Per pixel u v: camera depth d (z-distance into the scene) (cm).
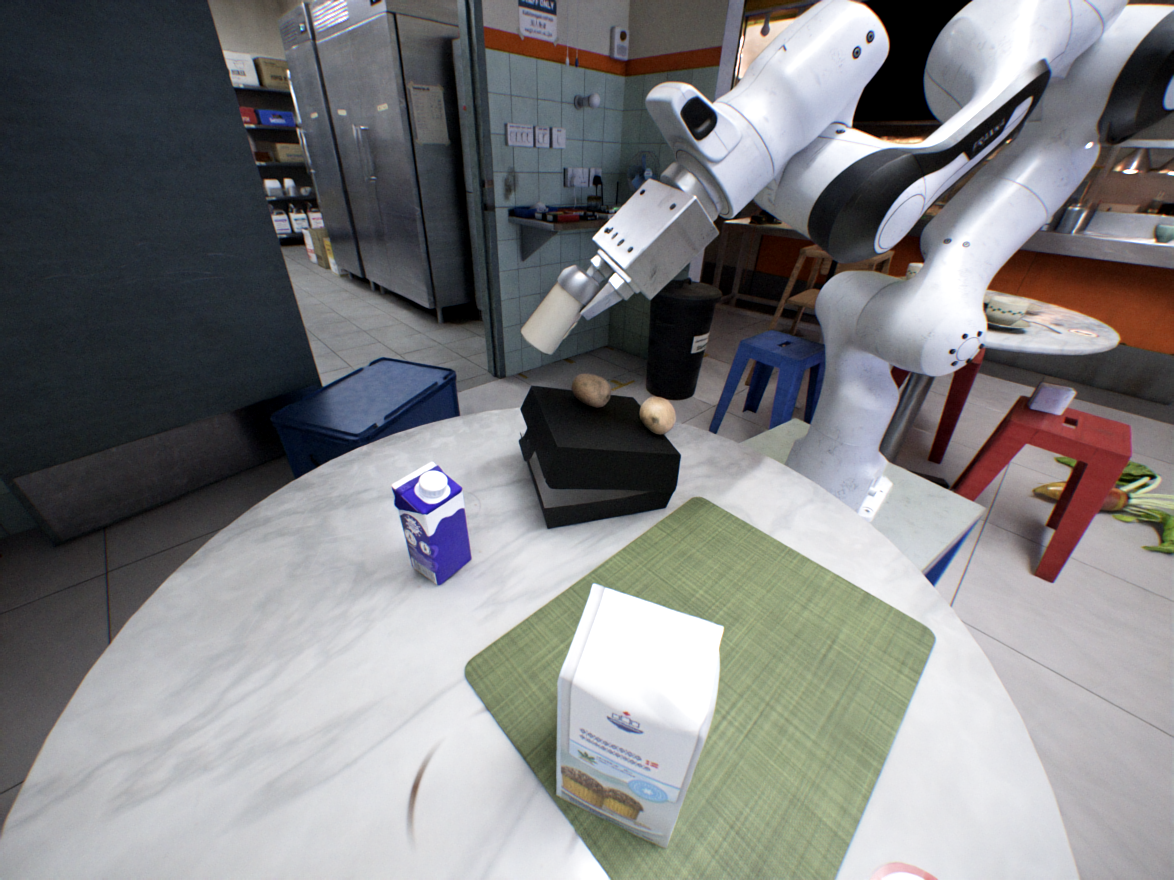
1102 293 264.5
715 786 30.9
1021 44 40.4
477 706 35.2
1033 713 107.7
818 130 39.4
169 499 160.9
